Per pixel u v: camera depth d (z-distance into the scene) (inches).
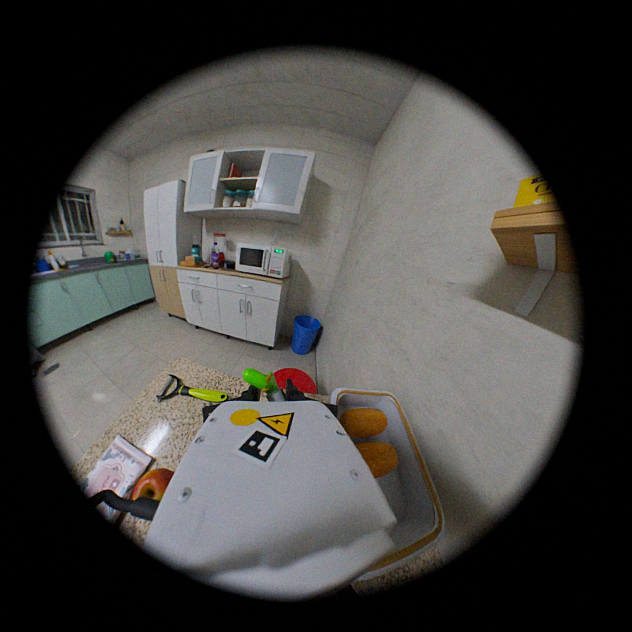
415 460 4.34
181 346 38.70
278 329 54.57
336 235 41.62
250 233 41.53
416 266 11.22
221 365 39.43
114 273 23.84
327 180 29.78
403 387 10.29
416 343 10.25
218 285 36.88
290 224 40.01
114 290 25.90
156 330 38.83
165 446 3.39
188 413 6.00
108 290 22.59
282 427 2.19
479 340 4.21
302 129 17.32
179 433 4.54
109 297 23.77
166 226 24.97
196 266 34.20
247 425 2.09
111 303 25.36
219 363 39.84
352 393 9.45
